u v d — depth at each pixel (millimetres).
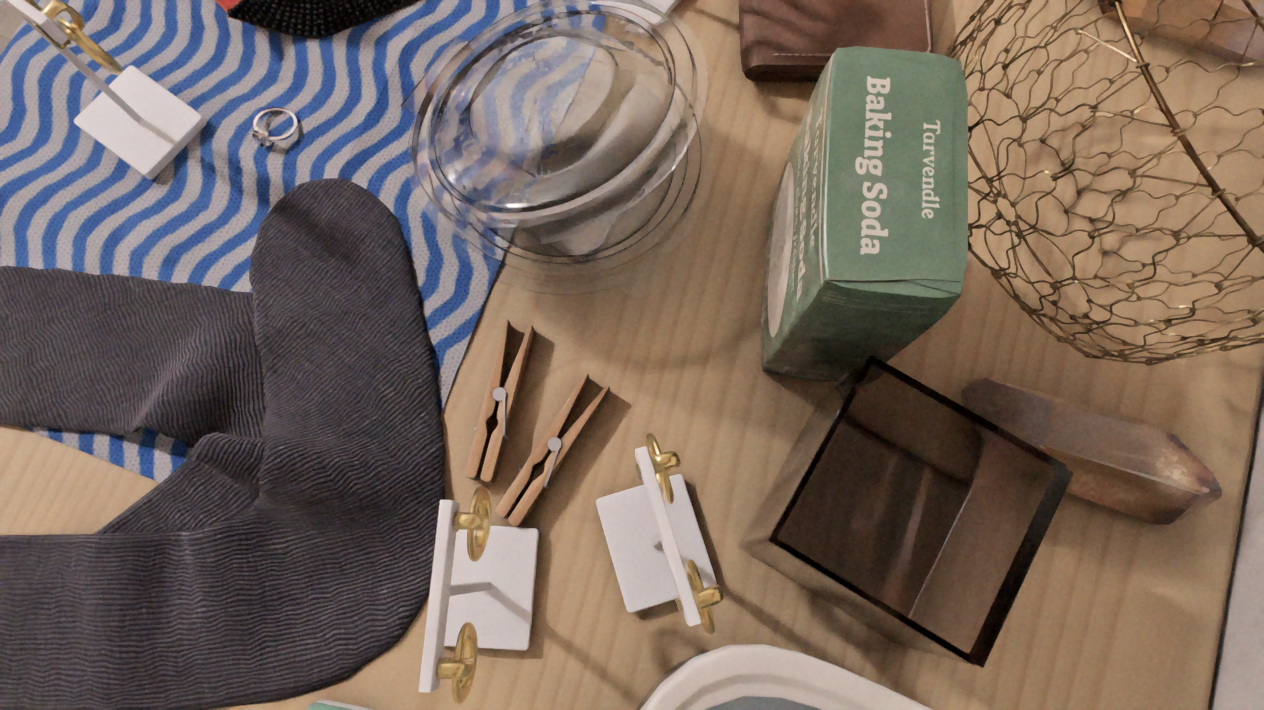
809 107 301
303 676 327
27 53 401
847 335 291
